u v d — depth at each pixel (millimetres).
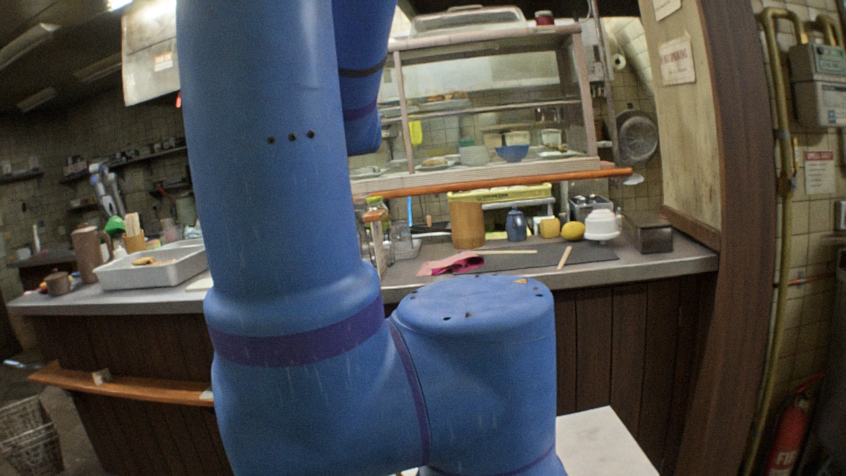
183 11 311
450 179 1514
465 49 1481
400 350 437
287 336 356
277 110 329
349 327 380
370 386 406
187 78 327
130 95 2315
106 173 2307
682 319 1200
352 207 406
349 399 390
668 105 1244
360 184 1557
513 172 1482
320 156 357
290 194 347
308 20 330
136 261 1563
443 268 1231
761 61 843
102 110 4394
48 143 4186
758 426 1199
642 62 2851
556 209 3419
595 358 1259
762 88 857
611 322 1234
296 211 351
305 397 373
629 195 3318
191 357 1446
